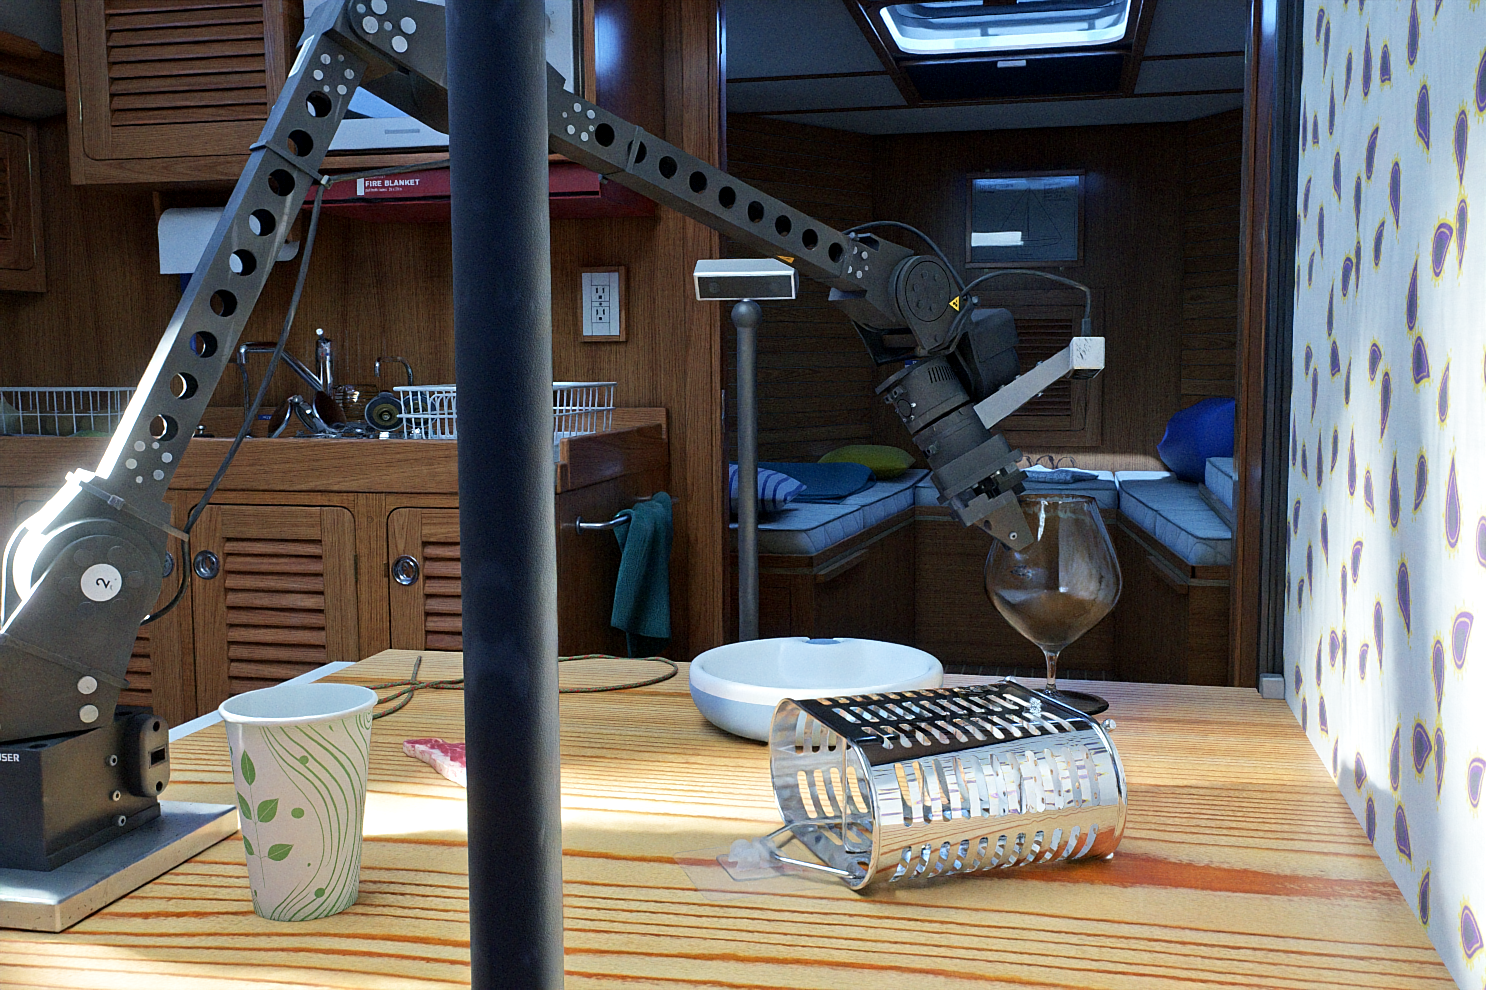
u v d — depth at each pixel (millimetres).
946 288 1140
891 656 1171
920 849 744
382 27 850
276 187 2542
